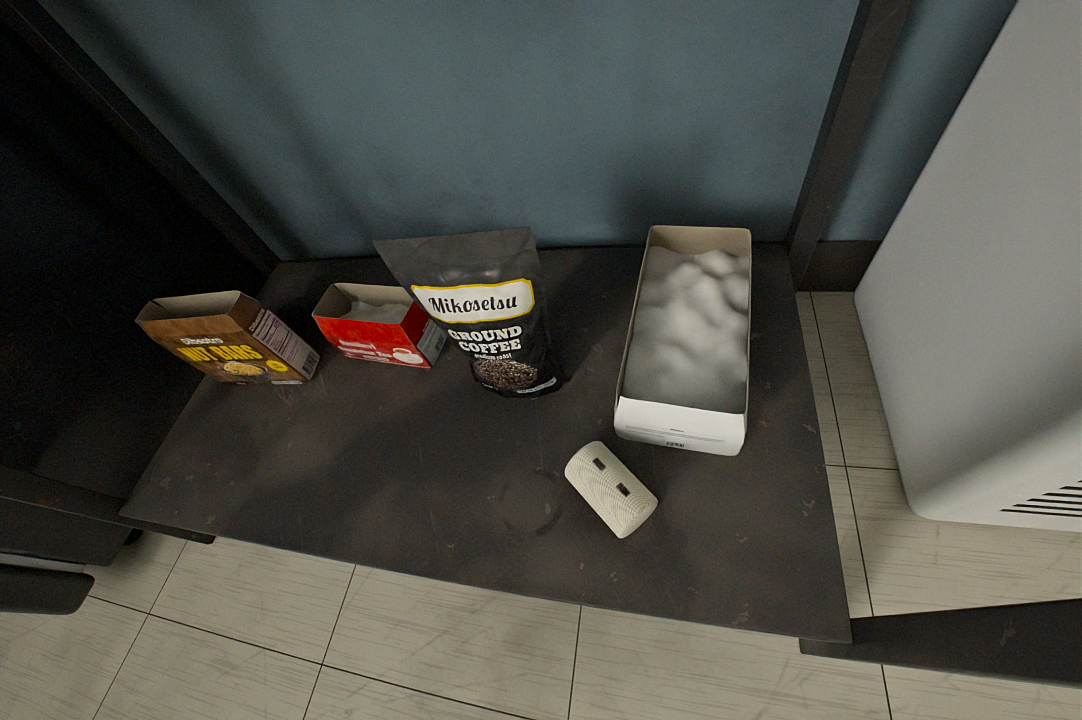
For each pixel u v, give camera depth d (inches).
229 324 17.47
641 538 14.55
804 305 25.04
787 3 14.28
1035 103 11.63
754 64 16.05
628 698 16.68
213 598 22.14
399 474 17.63
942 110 16.18
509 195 23.28
